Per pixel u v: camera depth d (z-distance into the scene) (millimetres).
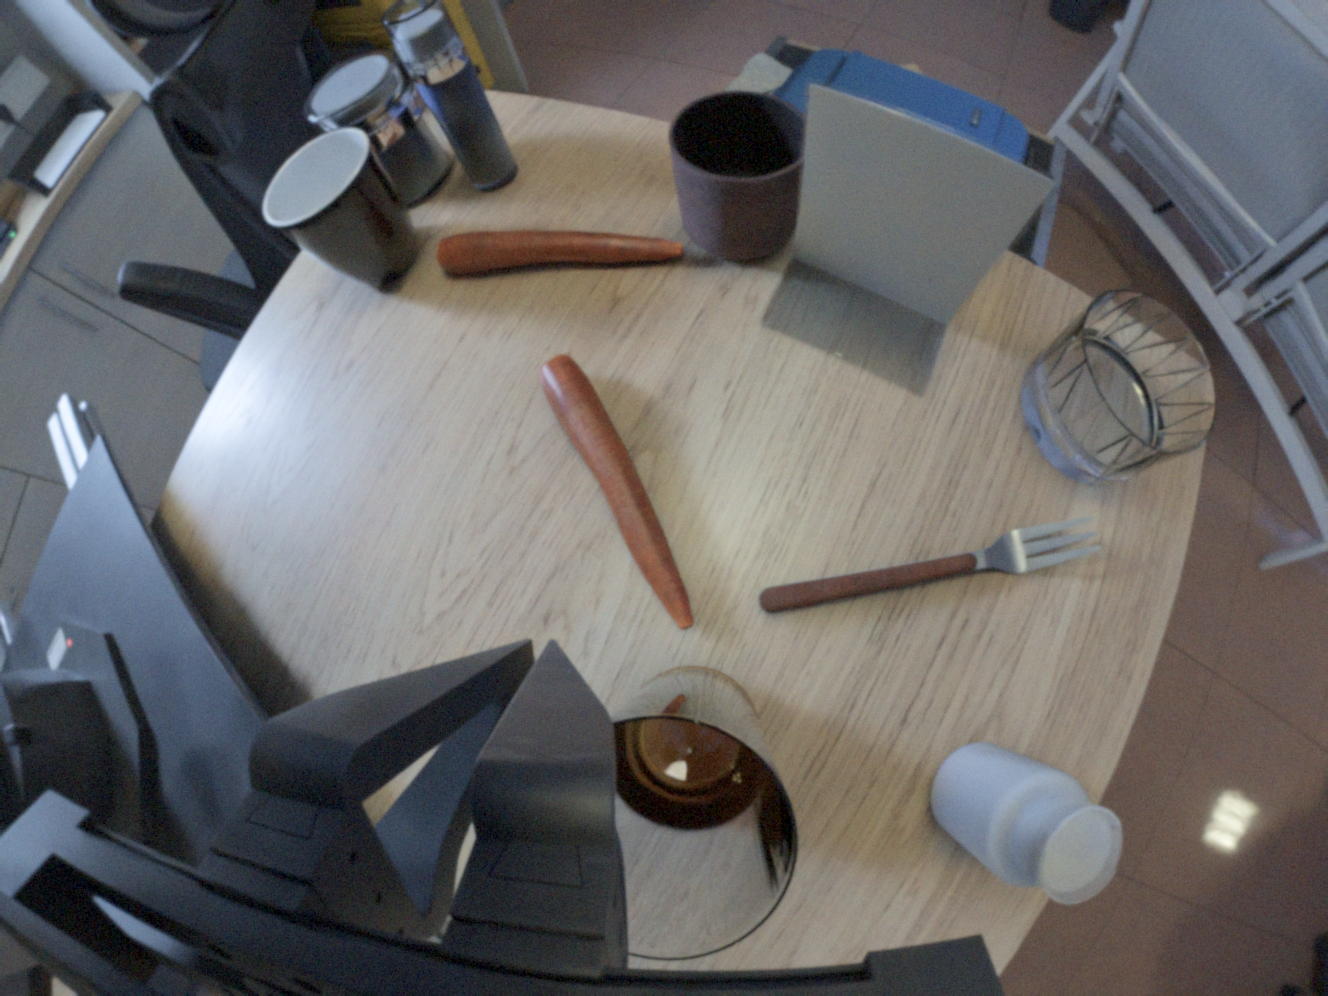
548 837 63
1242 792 906
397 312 349
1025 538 268
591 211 345
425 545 313
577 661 290
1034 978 913
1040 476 277
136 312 931
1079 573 264
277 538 328
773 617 282
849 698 269
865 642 274
